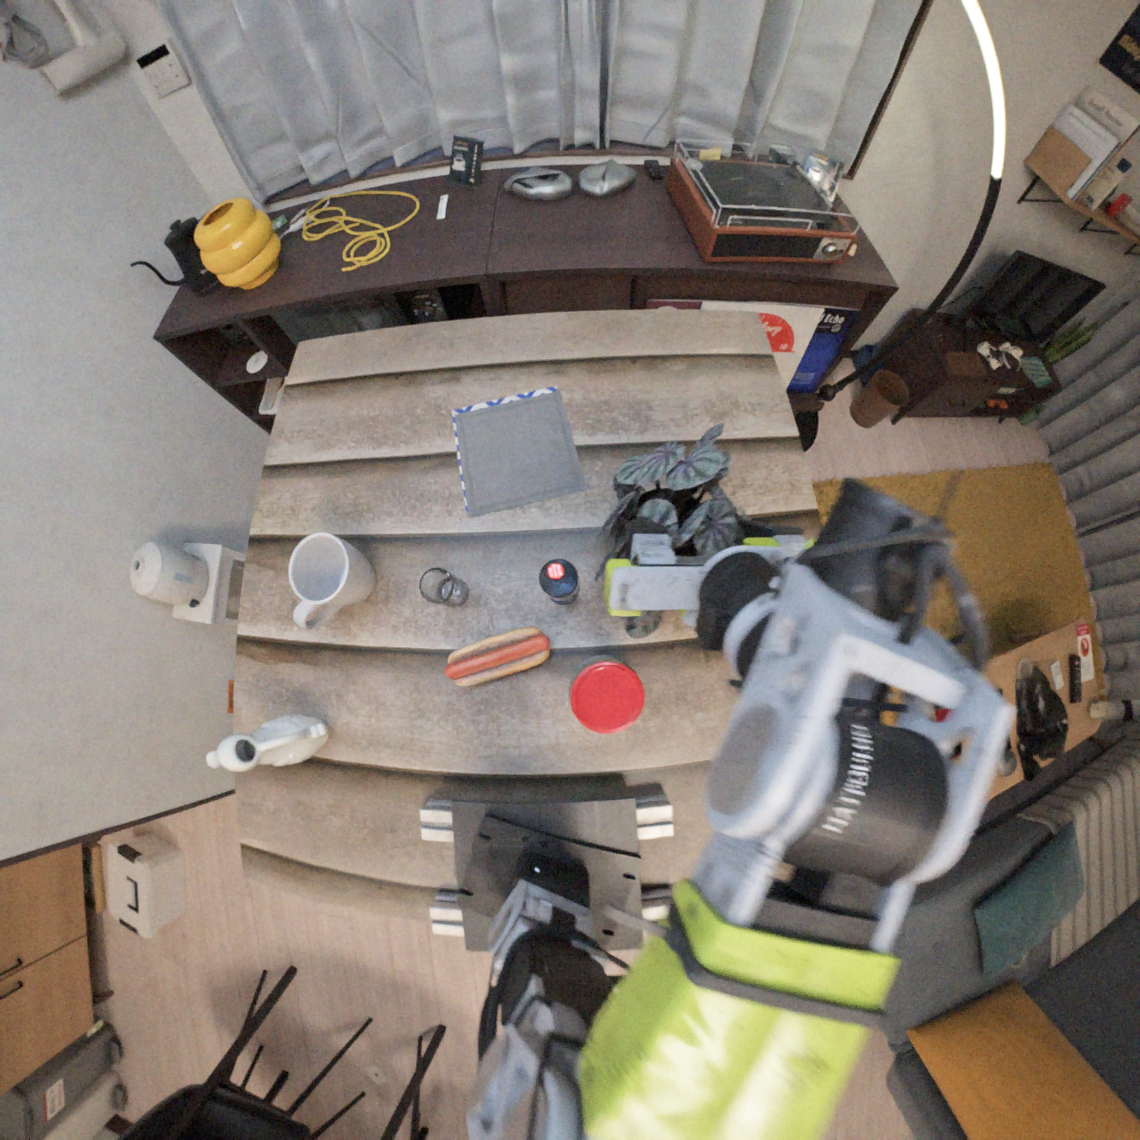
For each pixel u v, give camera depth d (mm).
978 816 941
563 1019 94
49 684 385
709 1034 50
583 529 547
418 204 837
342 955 788
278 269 777
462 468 578
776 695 113
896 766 85
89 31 292
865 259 790
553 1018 93
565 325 683
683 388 634
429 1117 484
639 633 385
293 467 580
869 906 71
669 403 623
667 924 87
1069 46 398
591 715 349
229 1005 594
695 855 379
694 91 789
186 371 852
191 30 427
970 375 1229
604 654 484
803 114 782
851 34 559
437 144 905
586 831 361
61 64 276
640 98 796
